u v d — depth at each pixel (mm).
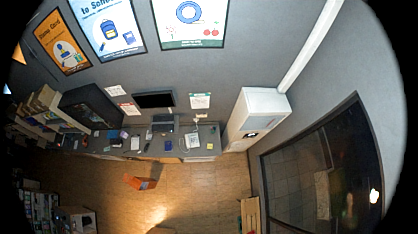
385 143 208
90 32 502
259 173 2044
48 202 1286
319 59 700
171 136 1851
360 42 282
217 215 2092
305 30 584
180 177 2417
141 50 755
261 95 1156
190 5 517
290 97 1192
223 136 2336
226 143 2074
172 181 2374
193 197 2249
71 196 1898
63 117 977
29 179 1253
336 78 574
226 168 2514
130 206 2070
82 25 430
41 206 1035
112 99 1225
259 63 934
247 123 1287
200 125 1937
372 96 298
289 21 557
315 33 539
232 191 2307
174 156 1725
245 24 633
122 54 748
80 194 1986
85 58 668
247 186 2346
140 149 1747
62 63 604
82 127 1335
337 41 466
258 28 649
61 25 337
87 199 1970
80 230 1199
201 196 2261
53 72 634
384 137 219
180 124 1896
